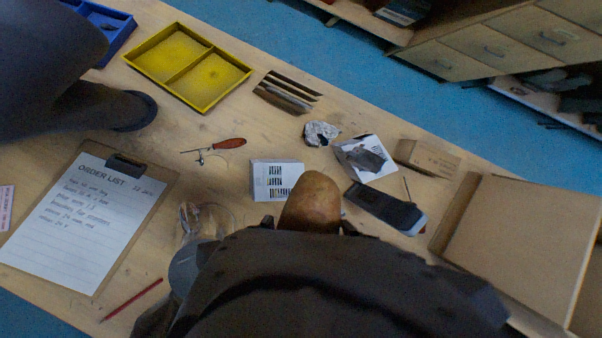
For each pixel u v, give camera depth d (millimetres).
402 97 1385
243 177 378
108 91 247
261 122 407
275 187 345
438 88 1430
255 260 72
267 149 395
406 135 430
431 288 57
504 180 363
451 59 1180
